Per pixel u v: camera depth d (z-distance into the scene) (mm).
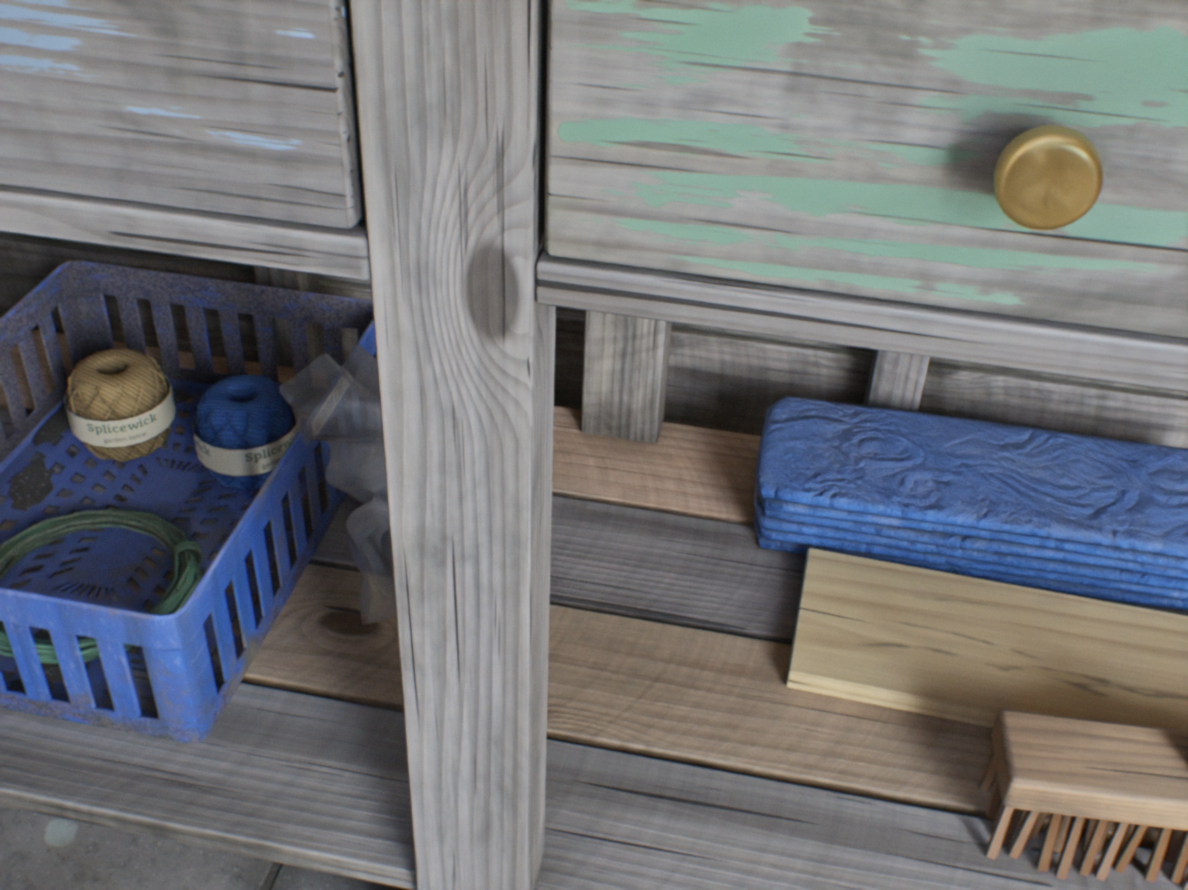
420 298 532
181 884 1050
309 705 898
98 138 516
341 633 955
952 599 982
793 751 881
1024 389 1159
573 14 448
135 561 1004
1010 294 476
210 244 537
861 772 869
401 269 526
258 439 1042
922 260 476
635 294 511
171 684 831
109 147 517
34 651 840
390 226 515
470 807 726
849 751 883
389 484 596
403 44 469
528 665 650
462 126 483
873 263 480
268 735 876
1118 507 1013
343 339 1283
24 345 1100
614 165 478
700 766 878
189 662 826
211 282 1127
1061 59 424
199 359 1182
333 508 1052
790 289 501
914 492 1018
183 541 998
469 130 484
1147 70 421
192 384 1198
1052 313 478
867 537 1022
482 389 553
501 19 456
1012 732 802
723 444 1162
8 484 1074
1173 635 960
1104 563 994
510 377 547
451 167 494
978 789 861
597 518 1072
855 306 495
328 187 508
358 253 525
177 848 1077
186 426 1148
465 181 497
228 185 517
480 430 567
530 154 485
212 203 523
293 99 489
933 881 802
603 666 938
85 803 826
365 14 465
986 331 489
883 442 1071
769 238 483
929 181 457
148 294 1149
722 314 508
